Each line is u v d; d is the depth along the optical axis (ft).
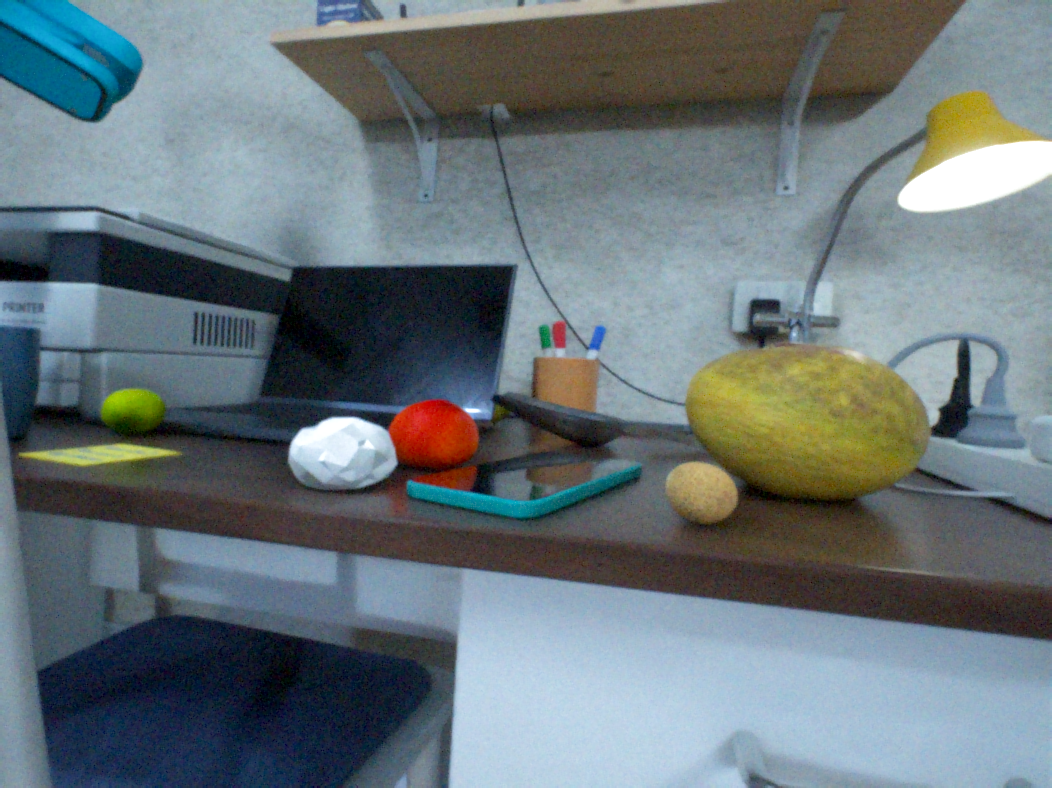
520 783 0.832
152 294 1.973
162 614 3.251
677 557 0.720
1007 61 2.340
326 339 2.284
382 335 2.219
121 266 1.841
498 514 0.839
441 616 2.671
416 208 2.906
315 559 2.815
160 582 3.017
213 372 2.269
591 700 0.809
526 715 0.830
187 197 3.209
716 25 2.023
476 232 2.837
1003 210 2.343
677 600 0.783
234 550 2.917
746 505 0.987
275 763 1.378
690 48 2.171
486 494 0.858
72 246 1.781
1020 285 2.330
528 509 0.827
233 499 0.867
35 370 1.351
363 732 1.508
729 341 2.578
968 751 0.707
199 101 3.191
